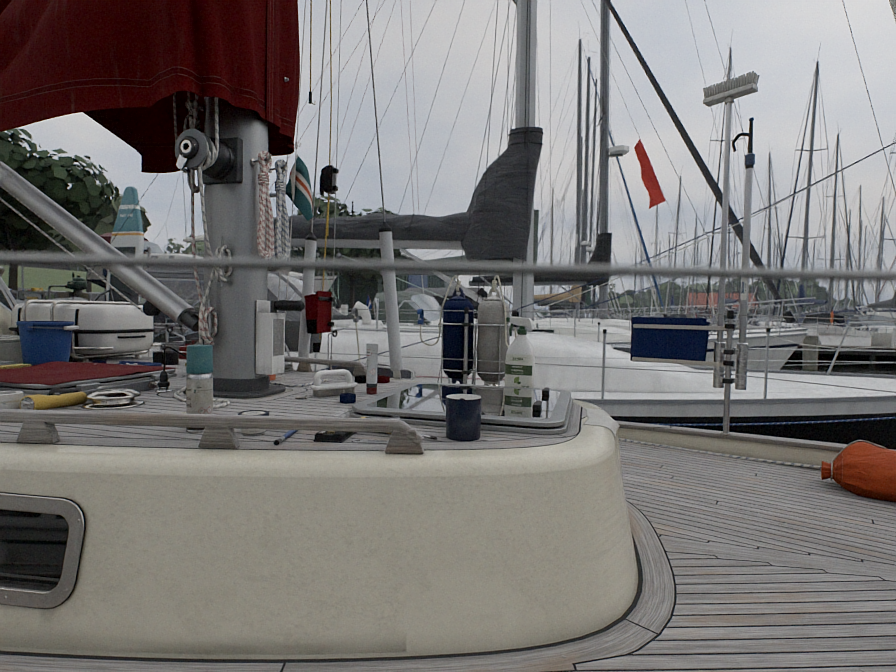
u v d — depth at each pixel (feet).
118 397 4.650
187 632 2.967
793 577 3.997
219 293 5.470
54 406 4.506
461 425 3.663
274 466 3.136
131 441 3.502
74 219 6.242
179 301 5.838
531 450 3.474
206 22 4.761
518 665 2.936
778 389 15.989
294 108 6.174
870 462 5.761
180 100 6.874
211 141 5.019
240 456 3.208
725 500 5.665
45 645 2.976
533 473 3.280
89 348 8.200
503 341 9.915
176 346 13.406
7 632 2.998
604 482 3.563
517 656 3.013
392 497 3.129
